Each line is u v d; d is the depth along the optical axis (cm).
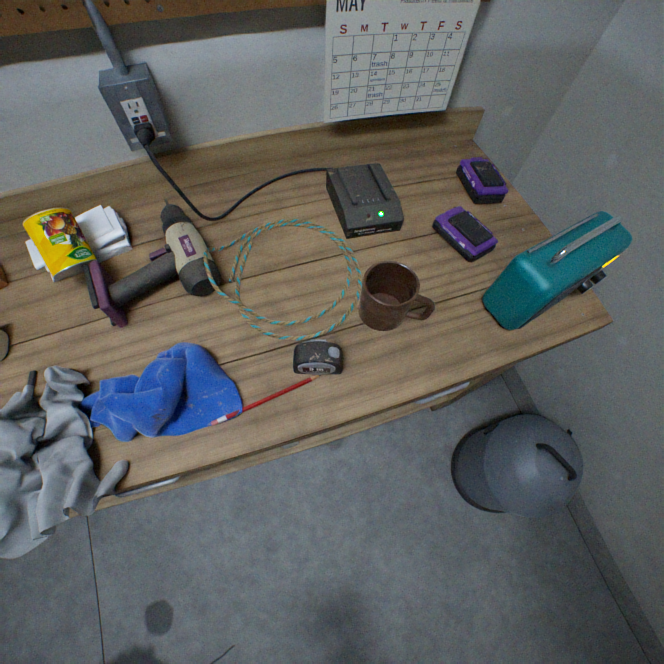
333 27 46.9
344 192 63.5
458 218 64.0
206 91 54.3
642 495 92.4
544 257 47.1
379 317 52.7
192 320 56.1
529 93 76.0
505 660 103.7
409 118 71.7
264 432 49.3
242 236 63.3
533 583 114.9
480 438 116.0
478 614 109.8
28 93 44.6
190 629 102.5
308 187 70.8
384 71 56.2
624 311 84.8
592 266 48.0
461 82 68.4
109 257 60.2
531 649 105.4
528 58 66.8
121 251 60.7
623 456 96.4
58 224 48.1
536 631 107.9
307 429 49.9
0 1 34.5
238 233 64.4
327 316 58.0
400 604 110.4
